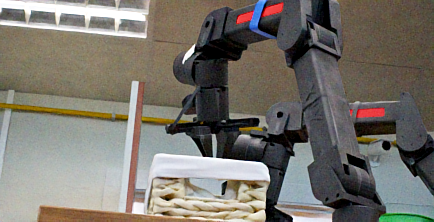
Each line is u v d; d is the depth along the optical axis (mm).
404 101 1587
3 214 4002
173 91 4210
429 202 4267
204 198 1166
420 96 4129
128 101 4317
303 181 4245
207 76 1528
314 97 1249
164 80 4118
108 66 4027
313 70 1274
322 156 1188
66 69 4068
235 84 4116
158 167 1170
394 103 1609
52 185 4094
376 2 3458
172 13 3610
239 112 4362
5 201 4032
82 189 4102
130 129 3077
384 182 4290
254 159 1651
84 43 3855
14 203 4032
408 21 3566
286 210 4219
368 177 1173
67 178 4118
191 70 1552
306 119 1251
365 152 4352
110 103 4319
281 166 1637
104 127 4258
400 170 4329
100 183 4126
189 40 3792
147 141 4250
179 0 3522
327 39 1328
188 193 1174
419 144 1540
